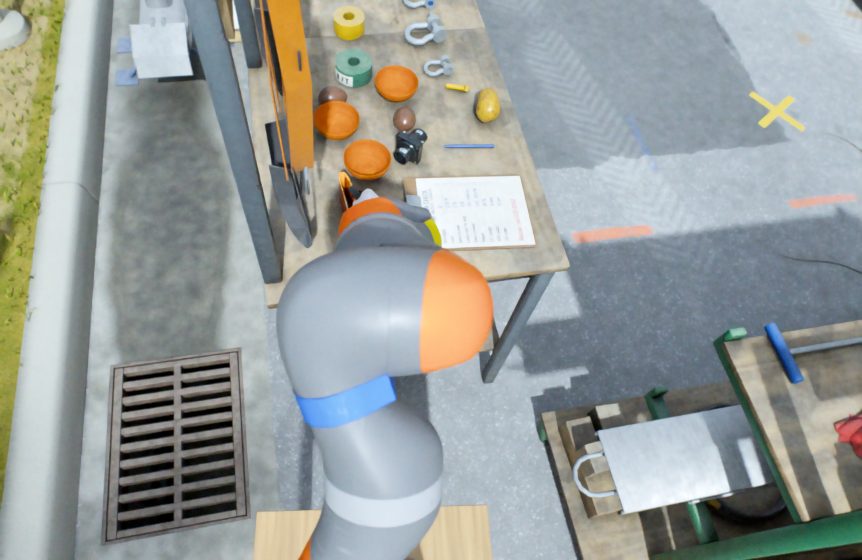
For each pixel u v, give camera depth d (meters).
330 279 0.571
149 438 2.444
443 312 0.573
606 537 1.893
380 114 1.647
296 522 1.130
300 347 0.580
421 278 0.577
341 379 0.586
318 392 0.591
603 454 1.501
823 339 1.411
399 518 0.626
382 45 1.782
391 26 1.826
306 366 0.584
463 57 1.790
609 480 1.892
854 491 1.240
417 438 0.637
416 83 1.656
